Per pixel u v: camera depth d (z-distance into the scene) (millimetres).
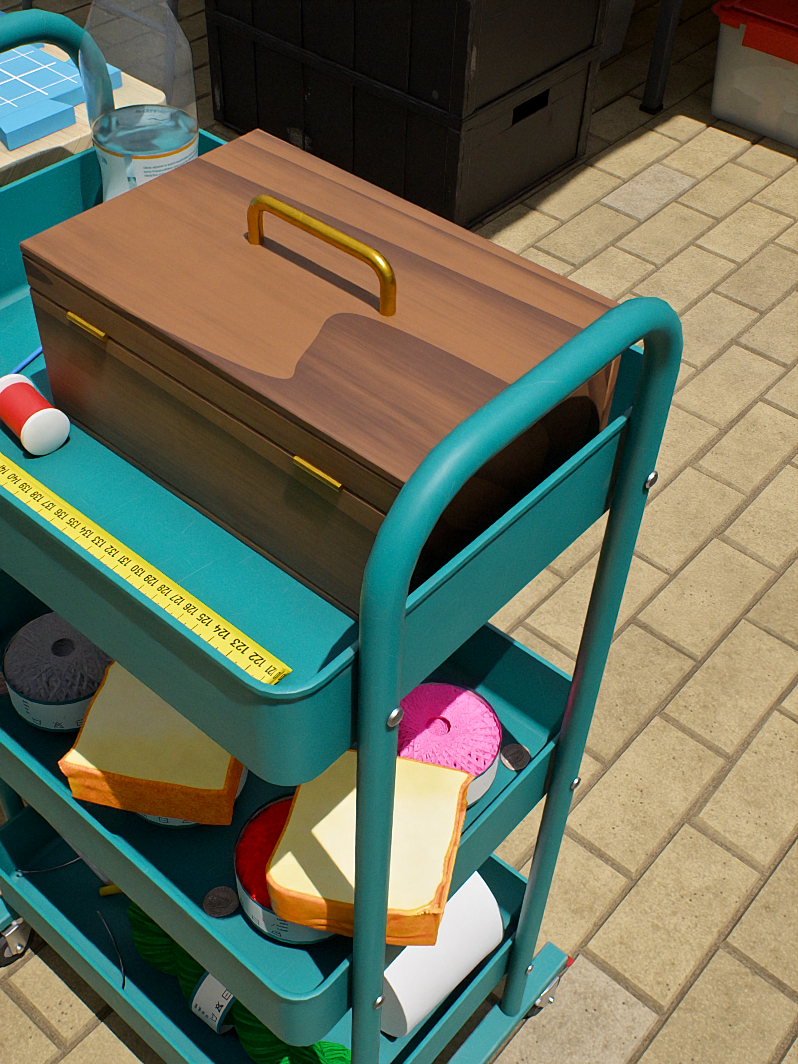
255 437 569
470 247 633
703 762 1384
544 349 574
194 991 993
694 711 1433
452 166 2024
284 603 606
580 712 764
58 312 634
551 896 1263
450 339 577
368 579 459
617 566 668
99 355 629
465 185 2058
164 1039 942
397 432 529
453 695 841
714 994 1197
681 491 1697
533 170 2216
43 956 1201
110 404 650
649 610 1541
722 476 1721
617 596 688
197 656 507
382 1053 1008
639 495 630
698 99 2524
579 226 2169
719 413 1819
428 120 2012
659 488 1705
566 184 2270
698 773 1374
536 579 1572
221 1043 1009
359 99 2092
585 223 2177
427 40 1925
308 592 612
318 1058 957
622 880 1278
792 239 2161
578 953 1225
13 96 831
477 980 980
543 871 905
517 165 2165
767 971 1215
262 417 556
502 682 899
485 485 570
